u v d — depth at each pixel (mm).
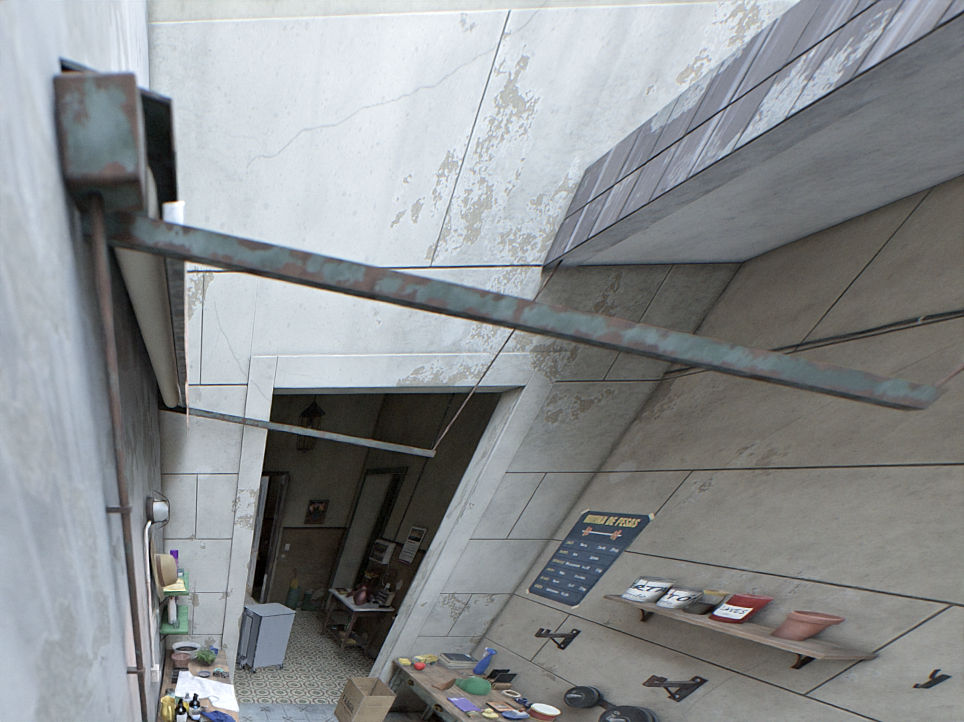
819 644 1349
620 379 1875
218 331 1793
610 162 1362
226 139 1425
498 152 1429
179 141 1431
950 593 1152
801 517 1434
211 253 579
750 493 1566
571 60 1297
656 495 1881
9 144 345
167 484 2264
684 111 1158
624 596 1883
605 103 1352
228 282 1682
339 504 5391
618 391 1907
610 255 1551
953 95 908
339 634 4930
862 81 870
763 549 1528
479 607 2787
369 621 4814
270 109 1379
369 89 1345
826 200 1249
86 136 453
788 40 958
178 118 1397
